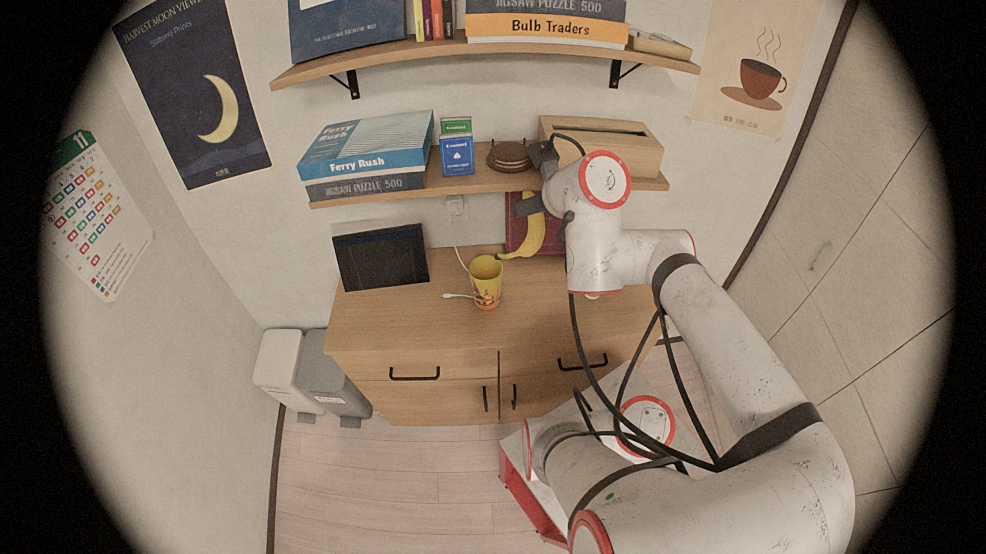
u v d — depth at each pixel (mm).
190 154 676
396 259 879
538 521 984
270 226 935
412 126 668
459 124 703
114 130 467
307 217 931
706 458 1253
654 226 1061
